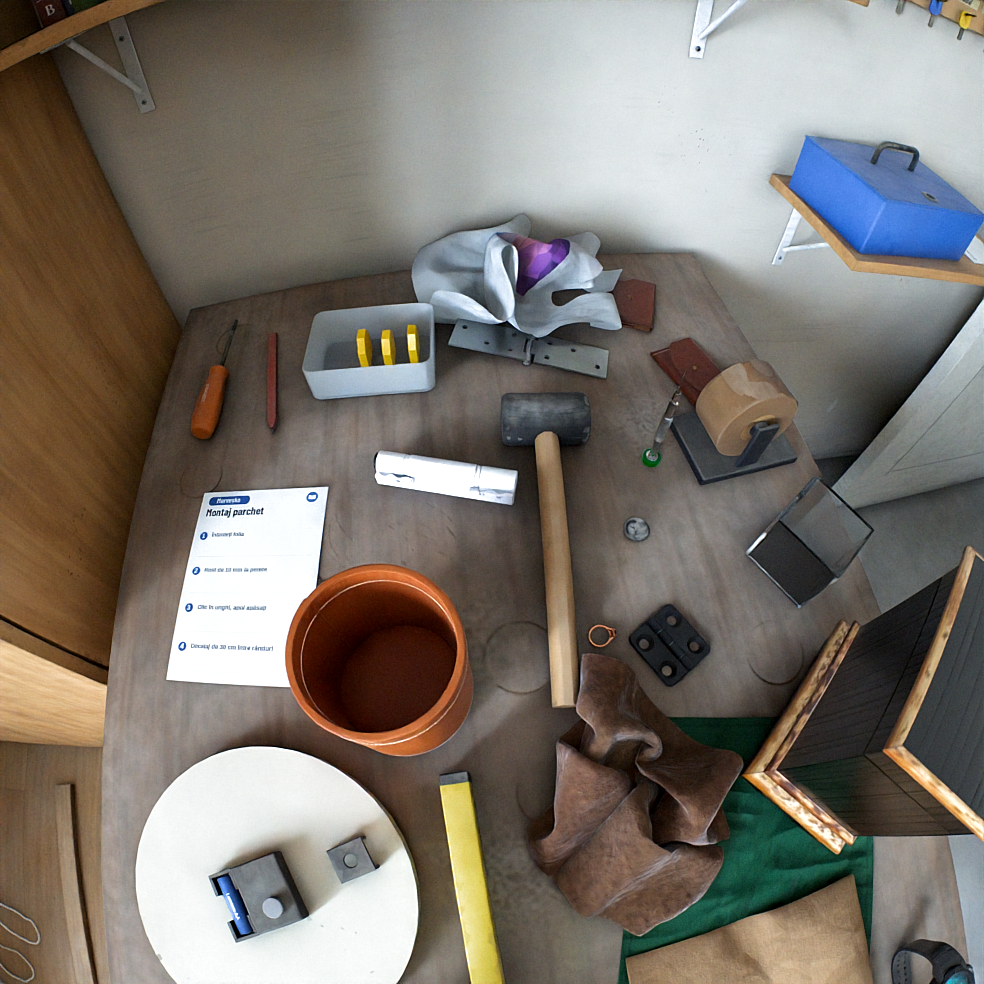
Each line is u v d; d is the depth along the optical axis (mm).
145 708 429
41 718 674
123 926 321
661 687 438
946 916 296
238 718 428
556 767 407
